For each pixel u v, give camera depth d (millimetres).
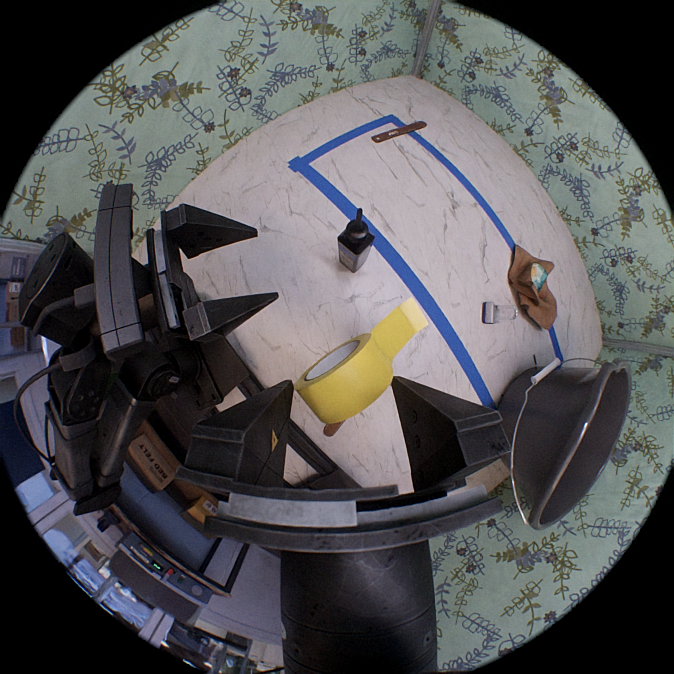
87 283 71
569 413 157
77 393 79
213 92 148
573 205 232
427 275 339
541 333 339
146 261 352
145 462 871
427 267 338
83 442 87
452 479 77
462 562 246
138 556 292
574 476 182
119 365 655
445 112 284
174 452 1253
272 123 308
